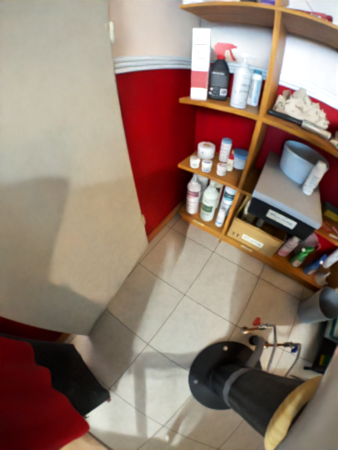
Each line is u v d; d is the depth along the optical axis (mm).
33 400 144
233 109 477
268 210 530
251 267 969
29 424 83
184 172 1057
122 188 609
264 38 331
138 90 453
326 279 781
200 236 1110
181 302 855
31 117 214
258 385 274
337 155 350
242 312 809
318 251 897
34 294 369
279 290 868
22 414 89
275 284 893
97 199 510
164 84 520
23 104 182
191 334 752
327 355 507
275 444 85
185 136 850
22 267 317
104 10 150
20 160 237
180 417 482
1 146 185
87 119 343
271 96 422
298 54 308
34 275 360
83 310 628
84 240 520
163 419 474
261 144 682
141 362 662
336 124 417
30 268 343
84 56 222
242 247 1012
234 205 793
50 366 363
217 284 913
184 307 839
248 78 385
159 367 650
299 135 401
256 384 284
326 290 671
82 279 570
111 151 477
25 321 342
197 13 275
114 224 650
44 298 409
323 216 618
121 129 469
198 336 745
